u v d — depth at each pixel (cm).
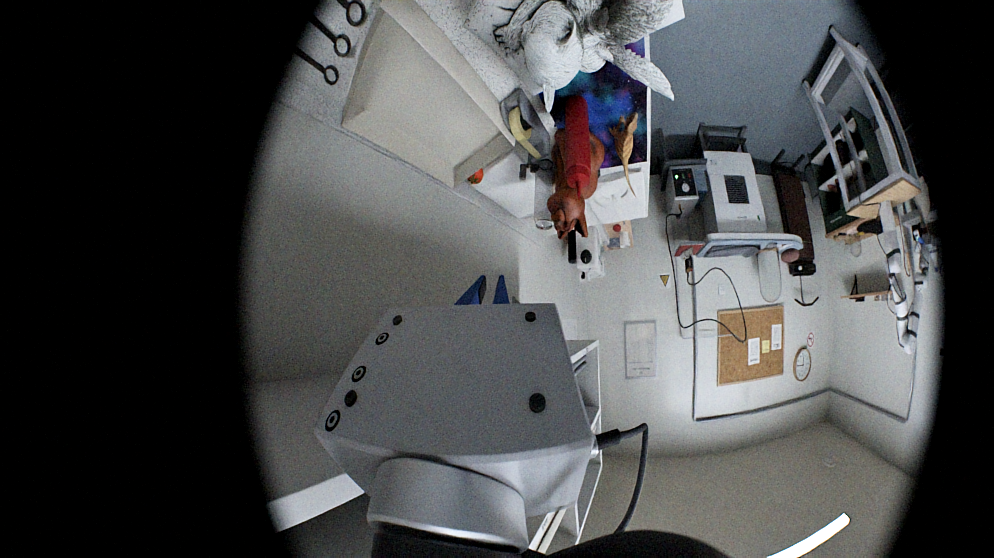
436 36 11.6
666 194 158.0
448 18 10.9
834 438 71.2
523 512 5.2
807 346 117.4
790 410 122.1
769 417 131.7
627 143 36.0
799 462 83.7
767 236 102.6
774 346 132.7
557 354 8.0
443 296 45.2
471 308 9.2
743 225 113.3
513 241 80.4
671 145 147.1
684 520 95.1
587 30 11.8
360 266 20.9
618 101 32.9
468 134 34.0
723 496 100.6
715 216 122.0
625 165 43.3
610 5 8.7
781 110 71.1
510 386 6.2
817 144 72.5
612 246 175.7
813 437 93.8
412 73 14.9
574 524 39.1
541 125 36.5
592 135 40.5
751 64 55.5
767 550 46.0
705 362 158.7
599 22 10.2
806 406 113.6
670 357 169.5
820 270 110.7
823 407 102.3
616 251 187.0
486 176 49.3
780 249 112.2
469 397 5.4
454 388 5.5
